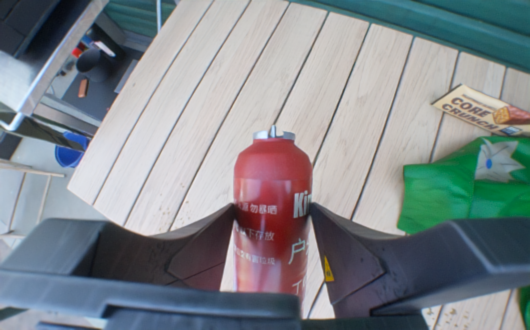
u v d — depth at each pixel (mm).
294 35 358
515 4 353
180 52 384
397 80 315
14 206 1126
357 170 295
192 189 322
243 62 359
